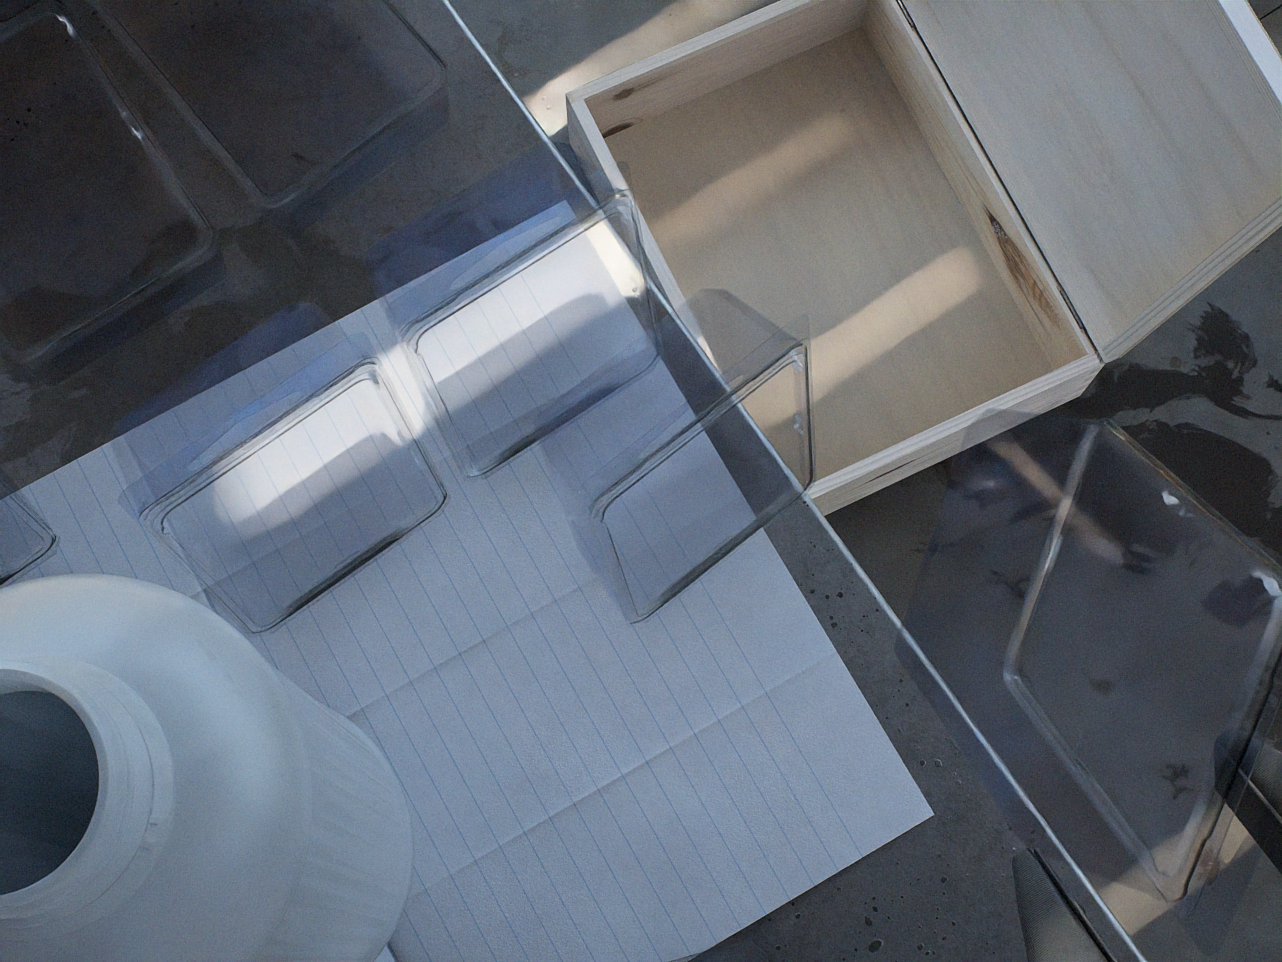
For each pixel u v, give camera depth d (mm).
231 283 555
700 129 1443
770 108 1448
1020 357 1399
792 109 1448
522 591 531
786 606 531
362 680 524
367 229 559
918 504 1373
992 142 1349
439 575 532
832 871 512
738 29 1375
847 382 1393
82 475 539
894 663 527
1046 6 1273
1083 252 1320
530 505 537
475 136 567
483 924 508
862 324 1404
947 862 514
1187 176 1209
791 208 1427
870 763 520
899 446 1295
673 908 509
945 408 1388
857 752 520
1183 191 1216
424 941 506
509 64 1460
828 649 528
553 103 1452
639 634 528
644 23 1470
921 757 521
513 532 535
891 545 1365
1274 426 1390
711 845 514
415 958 505
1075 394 1379
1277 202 1126
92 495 537
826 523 538
